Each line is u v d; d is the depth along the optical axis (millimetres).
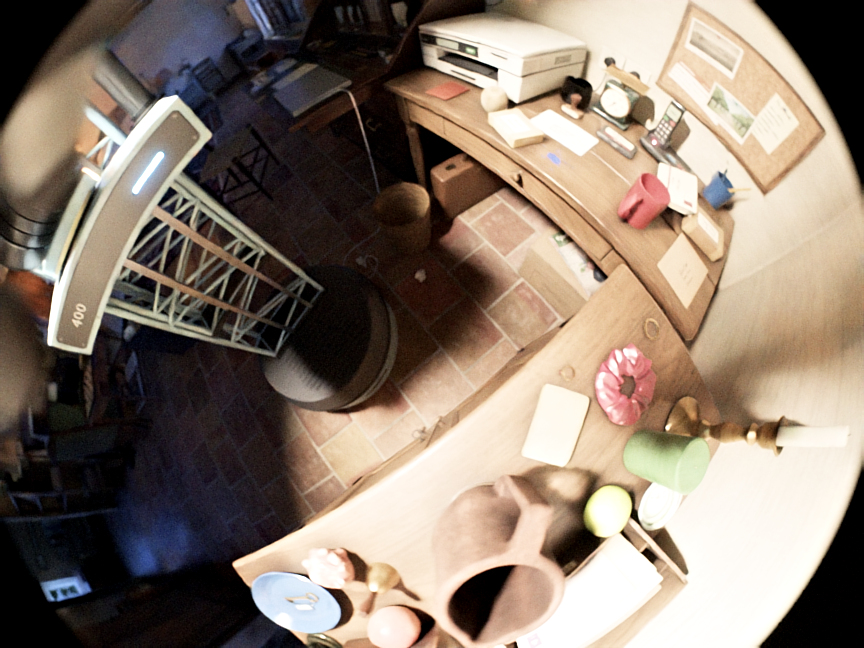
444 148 1142
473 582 202
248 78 2583
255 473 1154
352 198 1437
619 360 296
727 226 373
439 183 1039
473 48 442
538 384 322
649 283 402
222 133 2077
